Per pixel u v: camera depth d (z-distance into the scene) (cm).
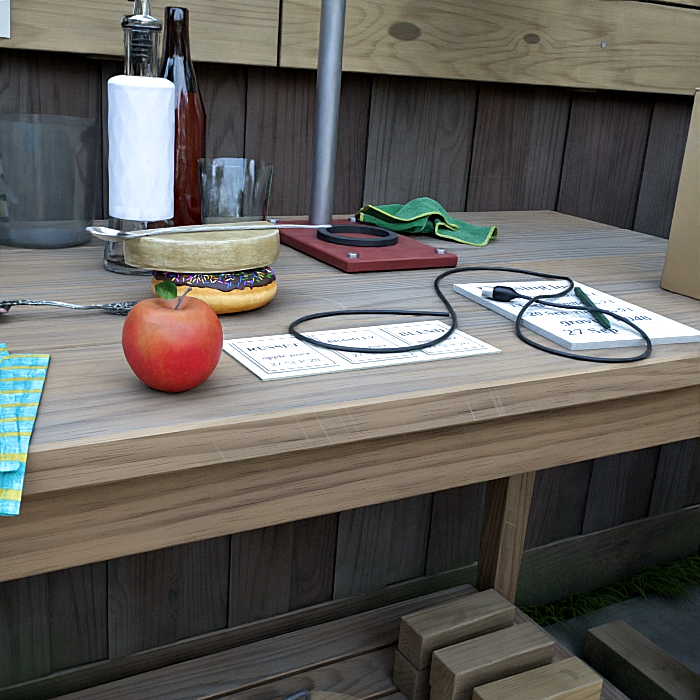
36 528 53.6
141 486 56.3
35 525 53.5
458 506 167.5
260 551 147.7
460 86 140.6
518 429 71.6
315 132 104.3
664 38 151.2
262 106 124.7
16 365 57.4
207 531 59.8
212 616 147.5
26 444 46.5
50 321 67.8
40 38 103.4
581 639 178.2
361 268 90.5
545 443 73.7
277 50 118.2
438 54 130.3
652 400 79.0
